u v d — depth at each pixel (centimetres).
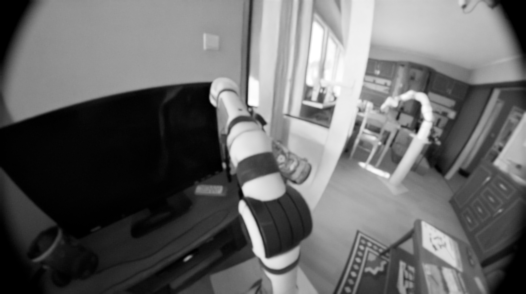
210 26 49.9
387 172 160.3
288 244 9.9
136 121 29.5
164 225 40.1
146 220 38.4
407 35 130.3
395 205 104.5
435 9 52.1
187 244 36.0
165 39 39.3
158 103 32.8
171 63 46.1
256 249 9.7
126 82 35.4
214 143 55.4
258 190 12.1
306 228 10.7
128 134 28.6
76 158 17.7
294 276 12.9
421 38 115.7
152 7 28.8
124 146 28.5
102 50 23.7
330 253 72.7
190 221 44.5
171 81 49.7
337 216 101.4
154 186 40.0
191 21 42.7
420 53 161.3
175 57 46.1
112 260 21.8
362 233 83.0
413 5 67.1
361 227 88.6
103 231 28.4
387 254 62.6
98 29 19.4
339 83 42.5
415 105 188.5
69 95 19.9
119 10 21.2
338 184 139.6
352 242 77.9
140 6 25.6
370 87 281.6
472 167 122.1
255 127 15.8
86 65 21.4
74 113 15.4
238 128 15.3
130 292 19.2
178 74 50.7
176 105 37.5
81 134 17.9
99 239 25.2
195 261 45.6
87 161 20.4
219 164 62.0
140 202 36.7
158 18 32.8
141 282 27.1
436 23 68.4
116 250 25.2
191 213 47.8
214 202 54.8
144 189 37.0
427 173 154.3
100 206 24.8
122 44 28.2
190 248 35.2
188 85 37.7
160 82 46.2
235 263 66.7
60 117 12.7
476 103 80.4
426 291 16.4
